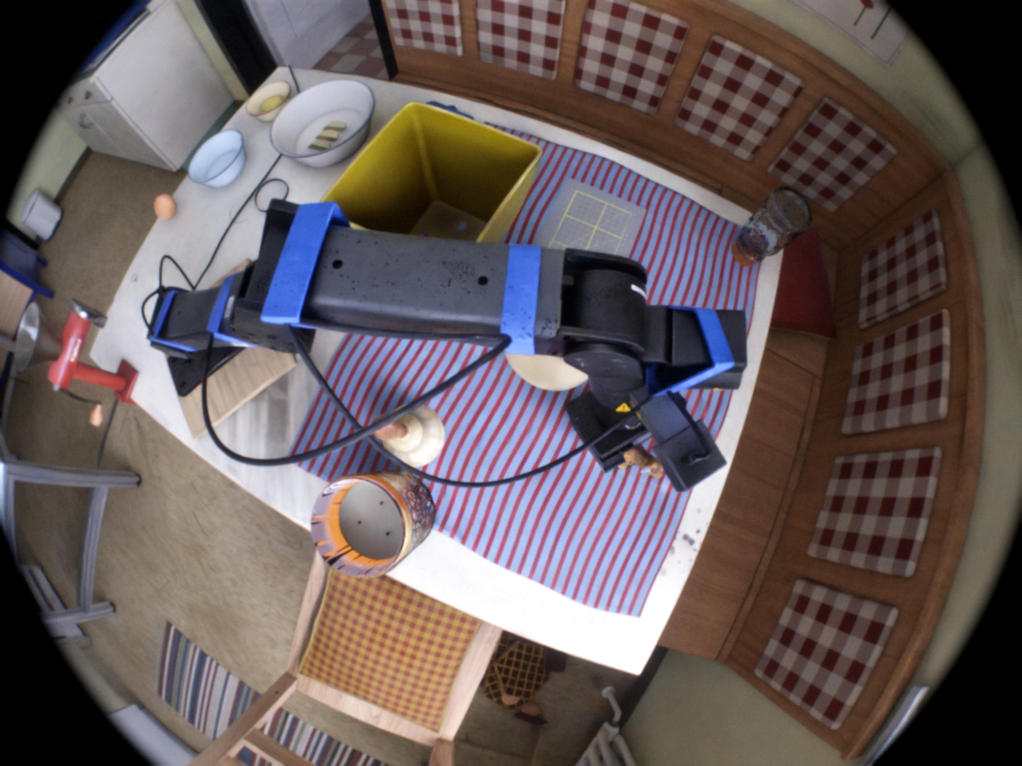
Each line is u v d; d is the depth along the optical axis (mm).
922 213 599
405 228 566
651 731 866
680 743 727
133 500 1191
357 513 429
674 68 738
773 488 829
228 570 1159
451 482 298
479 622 726
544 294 237
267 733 1012
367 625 699
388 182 491
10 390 1066
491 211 560
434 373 539
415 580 483
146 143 1176
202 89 1291
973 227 441
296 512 498
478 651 732
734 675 729
